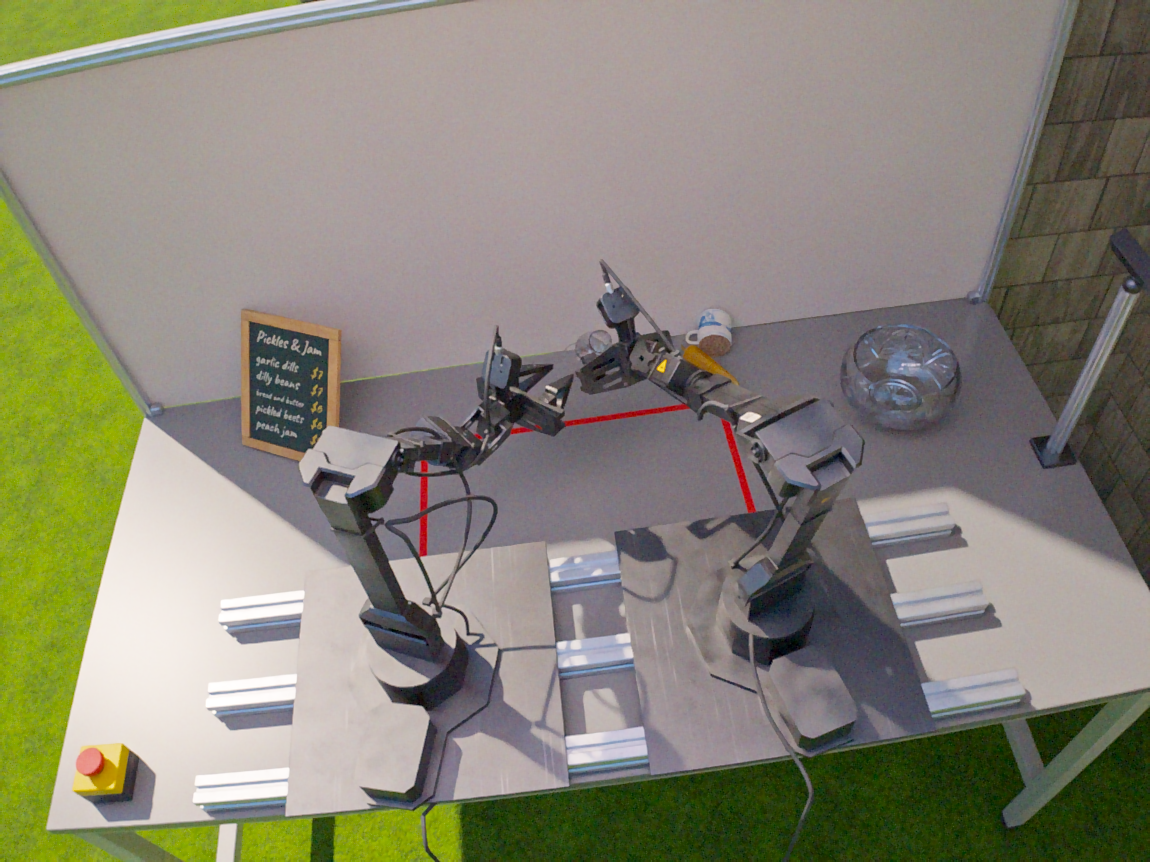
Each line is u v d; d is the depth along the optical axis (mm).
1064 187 1672
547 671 1236
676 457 1516
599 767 1172
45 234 1378
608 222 1487
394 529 981
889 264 1617
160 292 1496
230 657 1343
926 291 1678
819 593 1264
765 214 1505
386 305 1574
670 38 1249
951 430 1497
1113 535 1333
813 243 1563
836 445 892
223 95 1240
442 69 1251
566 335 1674
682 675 1214
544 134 1349
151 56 1181
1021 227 1742
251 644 1355
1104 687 1180
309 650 1289
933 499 1411
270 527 1498
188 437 1651
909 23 1259
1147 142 1601
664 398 1603
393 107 1288
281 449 1586
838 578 1287
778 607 1177
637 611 1284
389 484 942
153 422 1685
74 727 1283
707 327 1626
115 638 1380
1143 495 2060
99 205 1351
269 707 1266
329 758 1179
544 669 1239
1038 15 1260
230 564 1455
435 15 1189
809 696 1122
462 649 1217
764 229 1529
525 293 1586
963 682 1170
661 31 1239
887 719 1144
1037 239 1769
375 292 1549
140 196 1349
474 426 1602
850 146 1415
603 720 1230
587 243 1516
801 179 1456
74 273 1443
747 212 1498
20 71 1149
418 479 1536
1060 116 1547
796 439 900
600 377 1295
